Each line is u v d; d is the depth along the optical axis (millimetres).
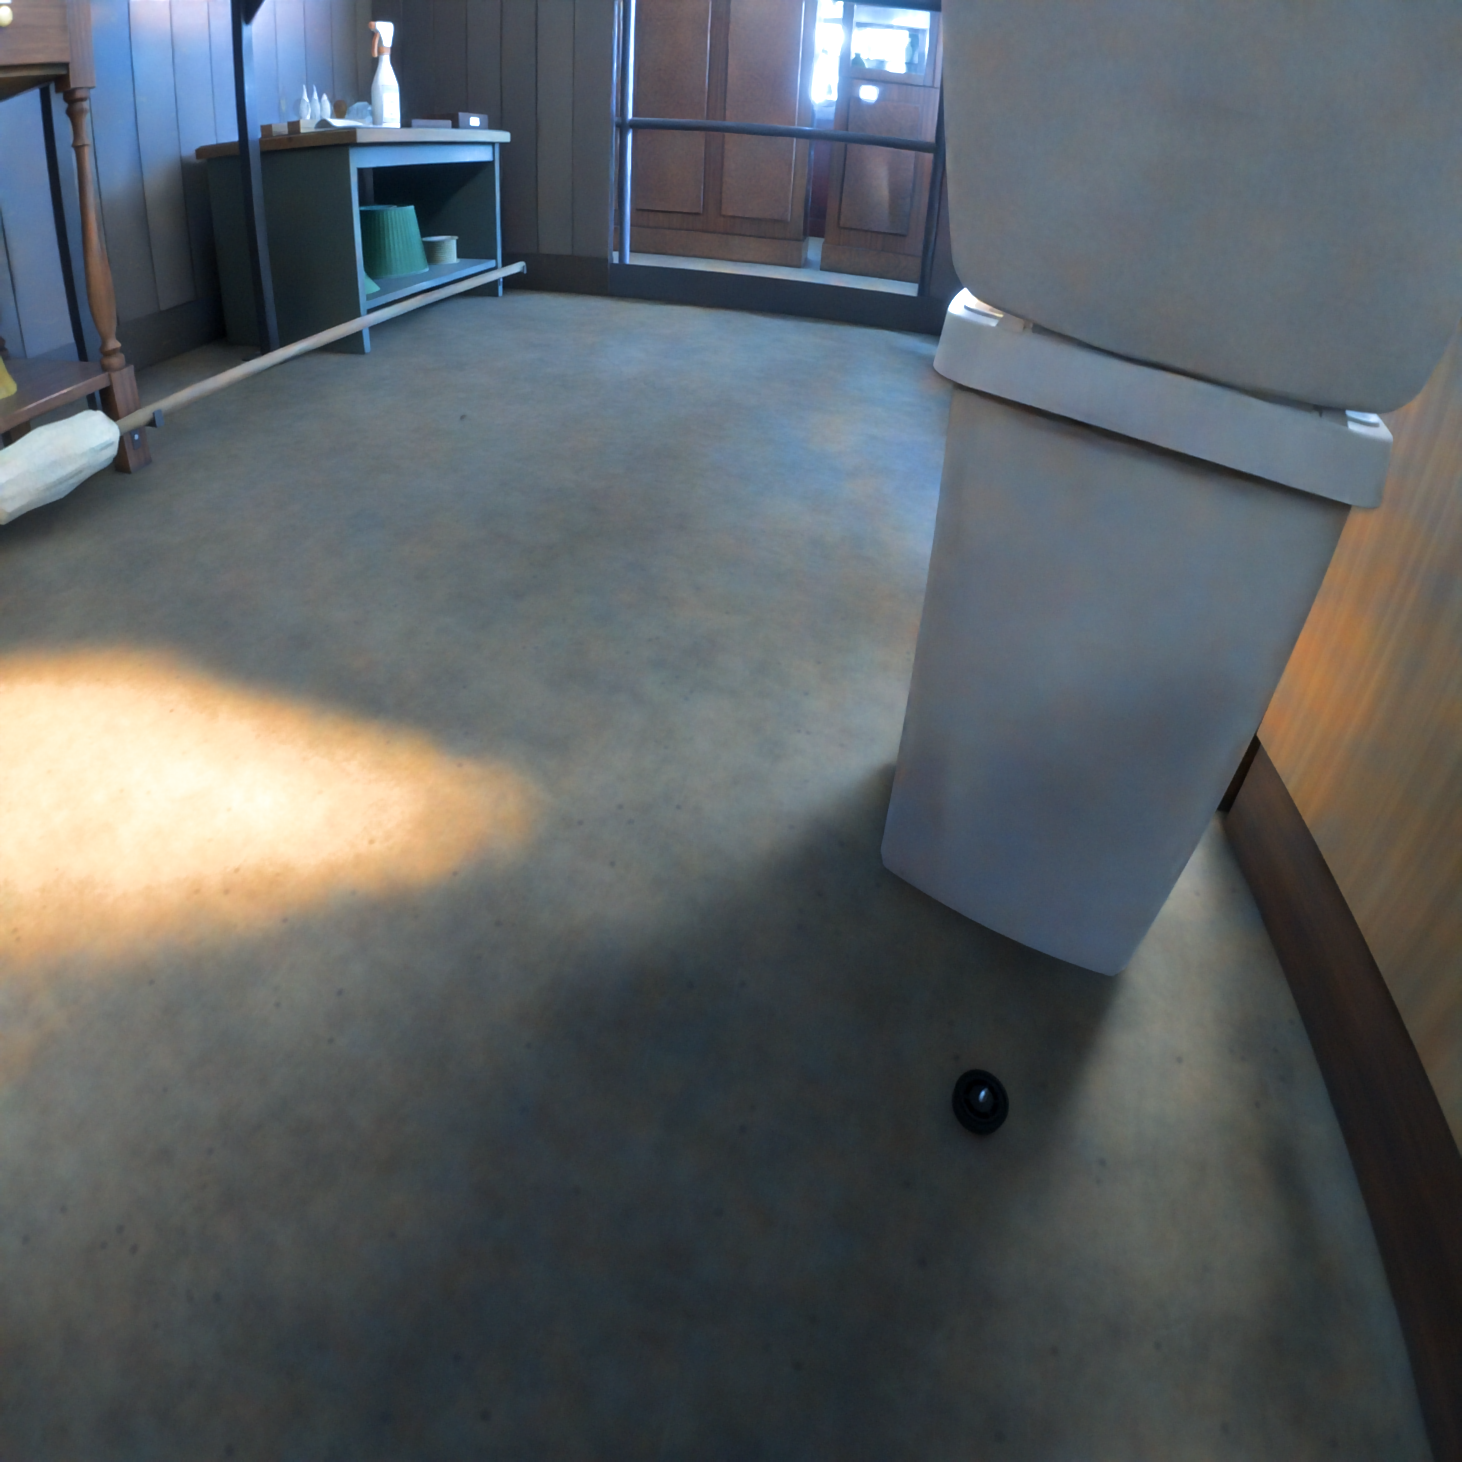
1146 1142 365
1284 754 500
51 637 718
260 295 1701
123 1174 303
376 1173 344
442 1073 402
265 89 1969
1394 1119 296
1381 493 281
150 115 1572
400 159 1847
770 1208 350
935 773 495
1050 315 336
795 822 603
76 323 1183
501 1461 235
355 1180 338
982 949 498
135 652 716
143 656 712
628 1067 419
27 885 446
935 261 2329
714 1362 282
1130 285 303
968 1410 256
